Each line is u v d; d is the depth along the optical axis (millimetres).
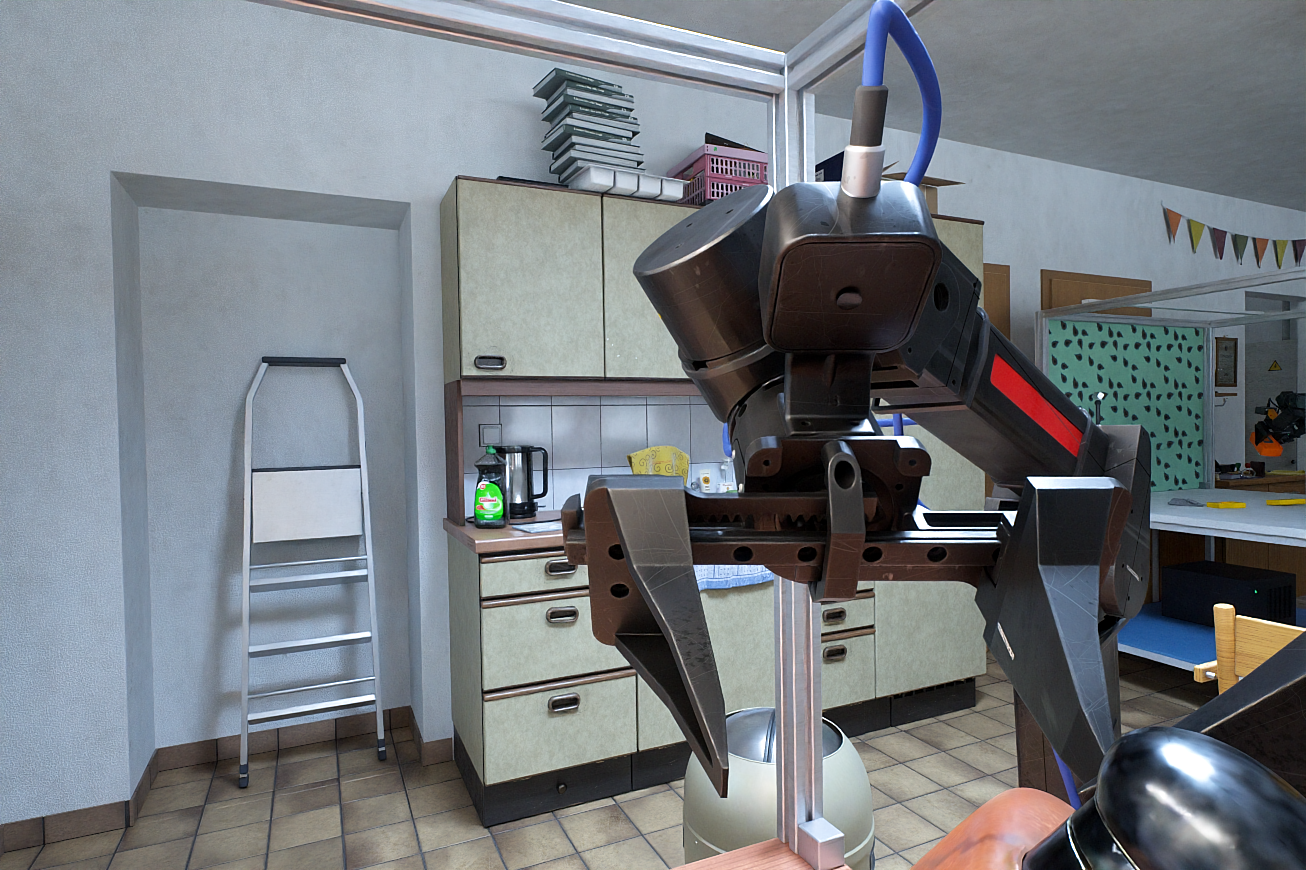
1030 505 205
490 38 708
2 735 2151
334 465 2888
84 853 2142
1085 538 198
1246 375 6125
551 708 2243
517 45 719
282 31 2439
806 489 239
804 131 832
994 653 227
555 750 2264
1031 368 397
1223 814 93
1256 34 2732
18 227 2153
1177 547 4373
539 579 2236
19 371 2158
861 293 213
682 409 3080
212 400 2710
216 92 2361
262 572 2786
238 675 2757
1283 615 3388
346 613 2913
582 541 227
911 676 2879
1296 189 4638
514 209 2422
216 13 2358
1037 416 404
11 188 2145
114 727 2266
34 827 2179
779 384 275
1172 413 4013
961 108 3339
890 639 2831
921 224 199
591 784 2378
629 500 204
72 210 2206
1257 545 4277
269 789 2505
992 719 2982
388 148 2583
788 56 814
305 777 2587
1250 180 4443
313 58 2479
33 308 2170
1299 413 3199
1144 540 458
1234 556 4178
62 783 2213
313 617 2863
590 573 221
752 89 831
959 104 3296
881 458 232
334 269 2880
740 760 1266
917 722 2965
